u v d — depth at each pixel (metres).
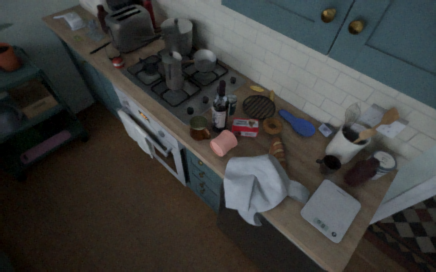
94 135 2.203
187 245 1.678
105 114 2.355
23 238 1.669
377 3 0.510
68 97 2.205
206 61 1.377
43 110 1.739
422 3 0.466
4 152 1.902
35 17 1.664
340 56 0.633
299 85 1.163
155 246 1.667
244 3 0.745
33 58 1.805
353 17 0.557
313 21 0.632
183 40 1.314
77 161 2.039
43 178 1.937
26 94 1.832
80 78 2.180
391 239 1.749
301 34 0.673
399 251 1.702
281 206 0.941
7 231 1.692
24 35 1.679
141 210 1.811
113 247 1.654
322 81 1.060
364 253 1.683
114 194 1.878
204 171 1.309
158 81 1.333
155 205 1.838
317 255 0.841
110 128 2.257
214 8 1.252
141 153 2.107
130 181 1.947
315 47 0.667
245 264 1.620
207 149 1.086
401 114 0.907
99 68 1.390
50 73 1.961
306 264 0.953
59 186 1.902
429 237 1.766
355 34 0.550
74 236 1.687
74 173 1.972
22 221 1.735
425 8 0.467
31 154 1.868
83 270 1.567
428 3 0.460
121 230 1.722
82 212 1.788
